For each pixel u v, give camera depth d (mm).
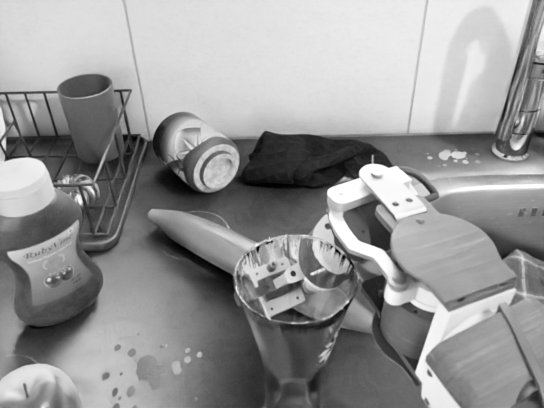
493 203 779
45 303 559
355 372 541
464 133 877
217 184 746
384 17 759
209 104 837
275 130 867
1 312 607
